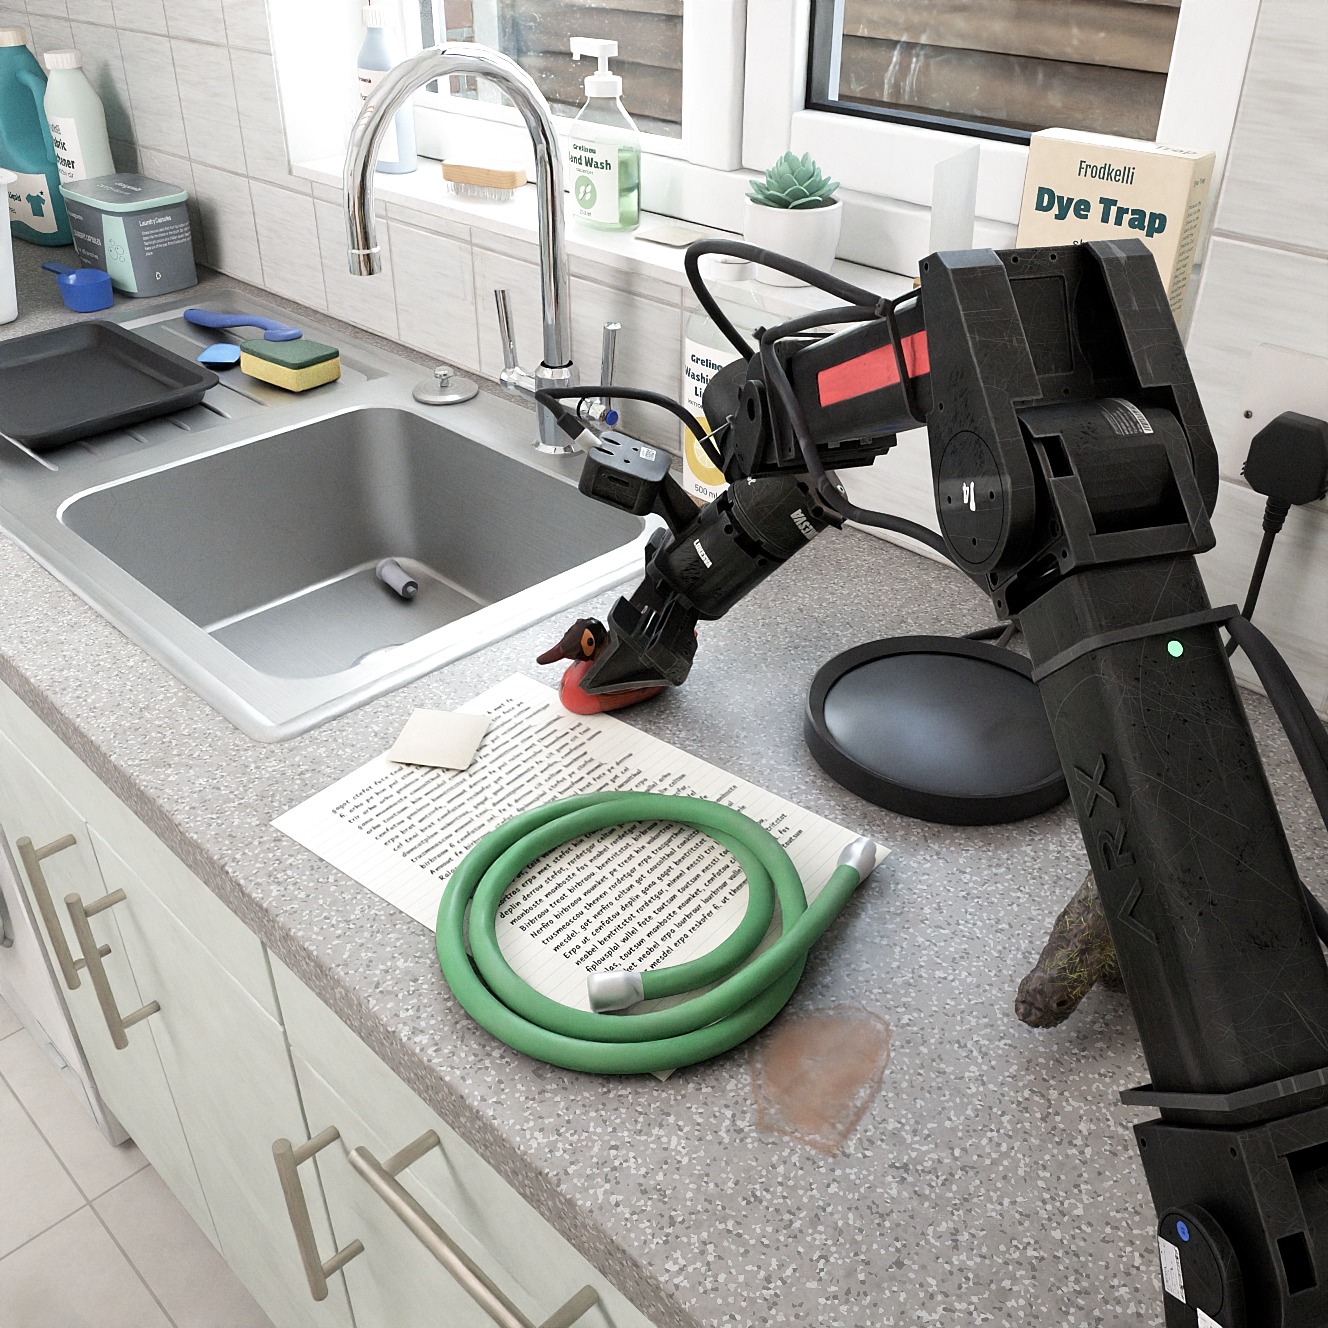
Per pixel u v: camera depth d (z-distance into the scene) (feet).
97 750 2.691
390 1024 2.053
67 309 5.190
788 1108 1.918
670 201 4.166
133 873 3.164
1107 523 1.467
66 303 5.187
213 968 2.952
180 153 5.482
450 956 2.114
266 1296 4.117
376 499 4.426
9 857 4.372
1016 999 1.984
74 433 4.017
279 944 2.295
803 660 2.967
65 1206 5.070
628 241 3.939
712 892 2.311
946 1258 1.711
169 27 5.145
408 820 2.476
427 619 4.204
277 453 4.116
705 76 3.864
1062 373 1.573
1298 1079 1.265
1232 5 2.787
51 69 5.419
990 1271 1.695
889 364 1.798
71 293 5.111
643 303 3.798
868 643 2.890
